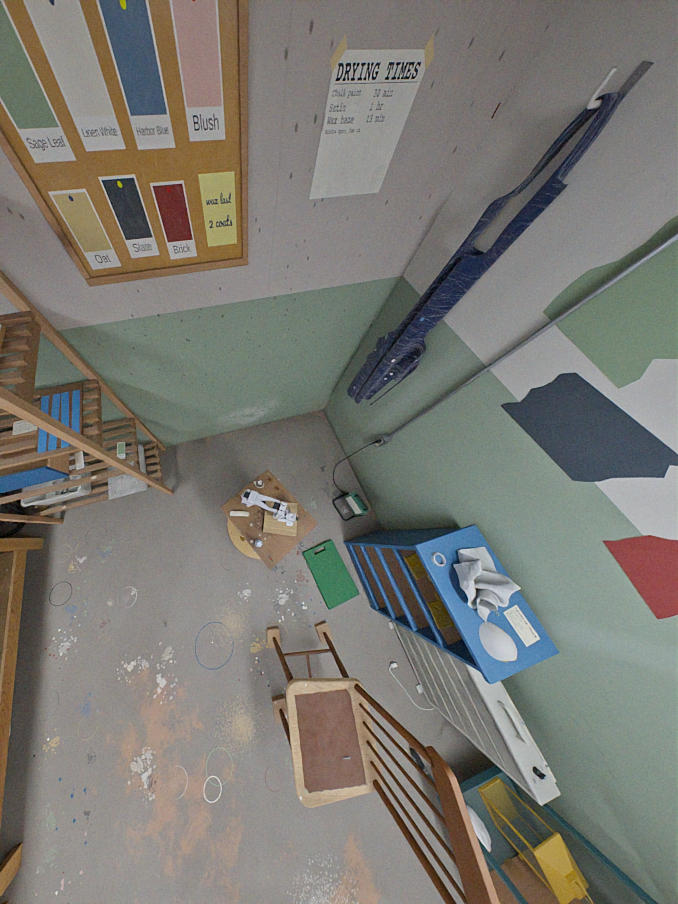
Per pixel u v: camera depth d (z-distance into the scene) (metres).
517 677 0.961
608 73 0.419
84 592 1.434
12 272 0.629
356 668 1.316
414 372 1.055
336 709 0.883
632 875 0.759
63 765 1.134
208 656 1.321
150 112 0.460
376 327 1.202
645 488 0.542
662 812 0.654
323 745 0.843
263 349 1.160
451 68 0.519
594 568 0.658
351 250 0.830
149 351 0.983
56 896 0.980
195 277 0.768
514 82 0.565
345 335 1.234
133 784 1.115
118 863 1.019
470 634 0.769
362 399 1.468
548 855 0.806
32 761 1.137
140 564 1.506
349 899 0.995
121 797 1.097
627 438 0.547
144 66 0.416
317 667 1.313
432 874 0.591
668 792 0.633
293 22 0.422
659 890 0.704
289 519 0.934
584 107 0.492
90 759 1.145
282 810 1.093
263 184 0.608
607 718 0.716
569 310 0.571
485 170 0.661
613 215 0.492
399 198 0.723
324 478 1.782
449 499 1.051
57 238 0.593
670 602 0.549
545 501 0.724
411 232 0.830
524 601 0.813
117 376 1.059
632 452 0.545
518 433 0.745
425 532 1.106
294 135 0.545
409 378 1.089
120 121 0.460
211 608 1.417
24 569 1.371
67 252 0.623
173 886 0.997
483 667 0.735
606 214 0.499
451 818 0.540
